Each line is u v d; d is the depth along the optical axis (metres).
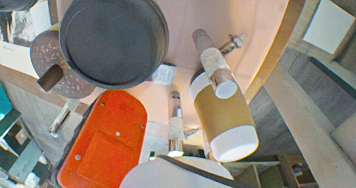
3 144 1.707
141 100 0.237
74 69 0.095
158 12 0.071
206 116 0.129
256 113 0.838
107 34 0.077
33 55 0.151
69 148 0.148
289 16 0.112
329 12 0.265
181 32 0.168
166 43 0.076
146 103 0.237
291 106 0.148
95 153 0.140
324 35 0.306
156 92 0.219
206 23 0.154
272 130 0.855
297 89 0.155
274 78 0.209
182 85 0.200
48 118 1.743
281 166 0.825
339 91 0.468
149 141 1.340
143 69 0.080
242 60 0.157
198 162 0.064
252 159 1.108
